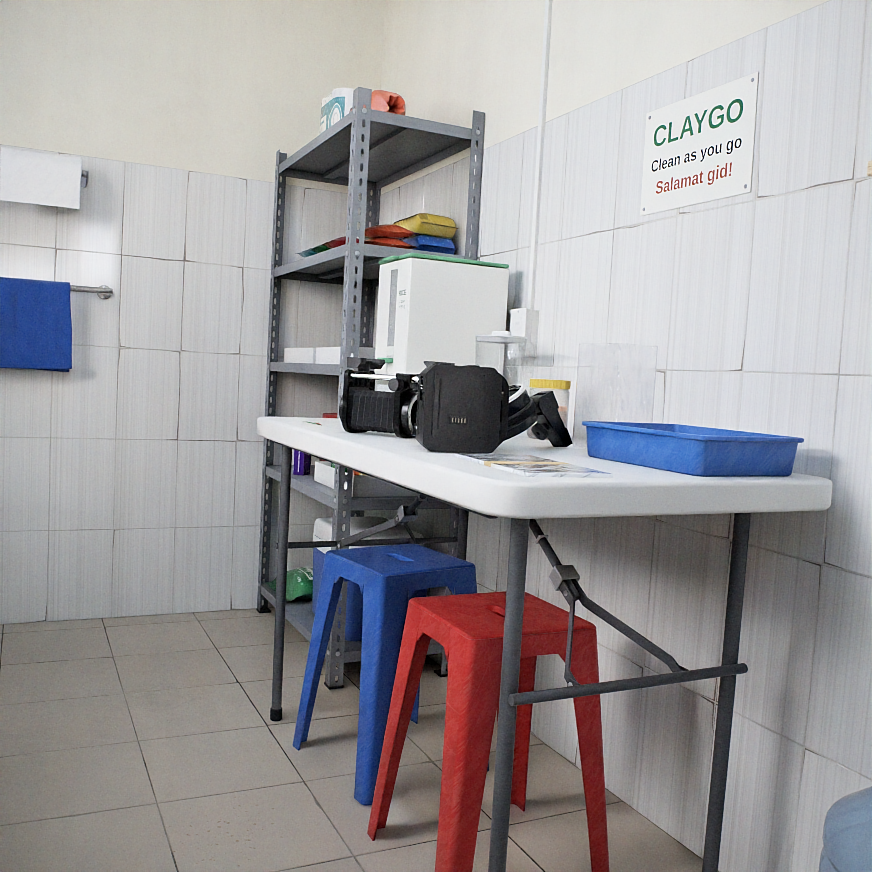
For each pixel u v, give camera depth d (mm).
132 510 2840
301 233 3004
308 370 2543
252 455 2998
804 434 1378
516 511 1039
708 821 1373
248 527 3014
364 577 1772
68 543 2763
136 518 2848
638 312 1761
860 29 1290
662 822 1661
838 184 1326
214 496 2953
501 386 1385
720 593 1538
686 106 1635
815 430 1359
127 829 1556
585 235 1935
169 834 1549
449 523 2429
